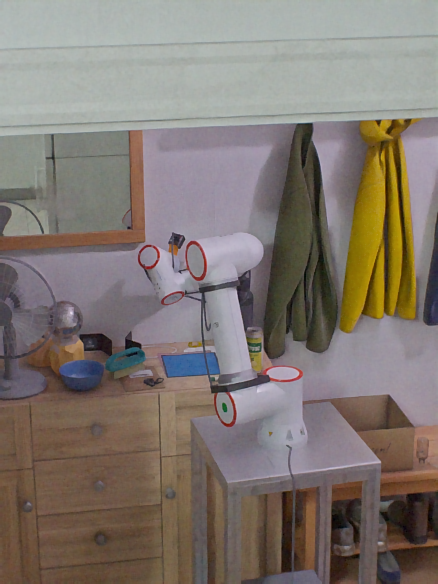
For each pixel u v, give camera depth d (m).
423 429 4.522
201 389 3.893
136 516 3.987
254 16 1.811
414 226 4.303
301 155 4.068
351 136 4.153
